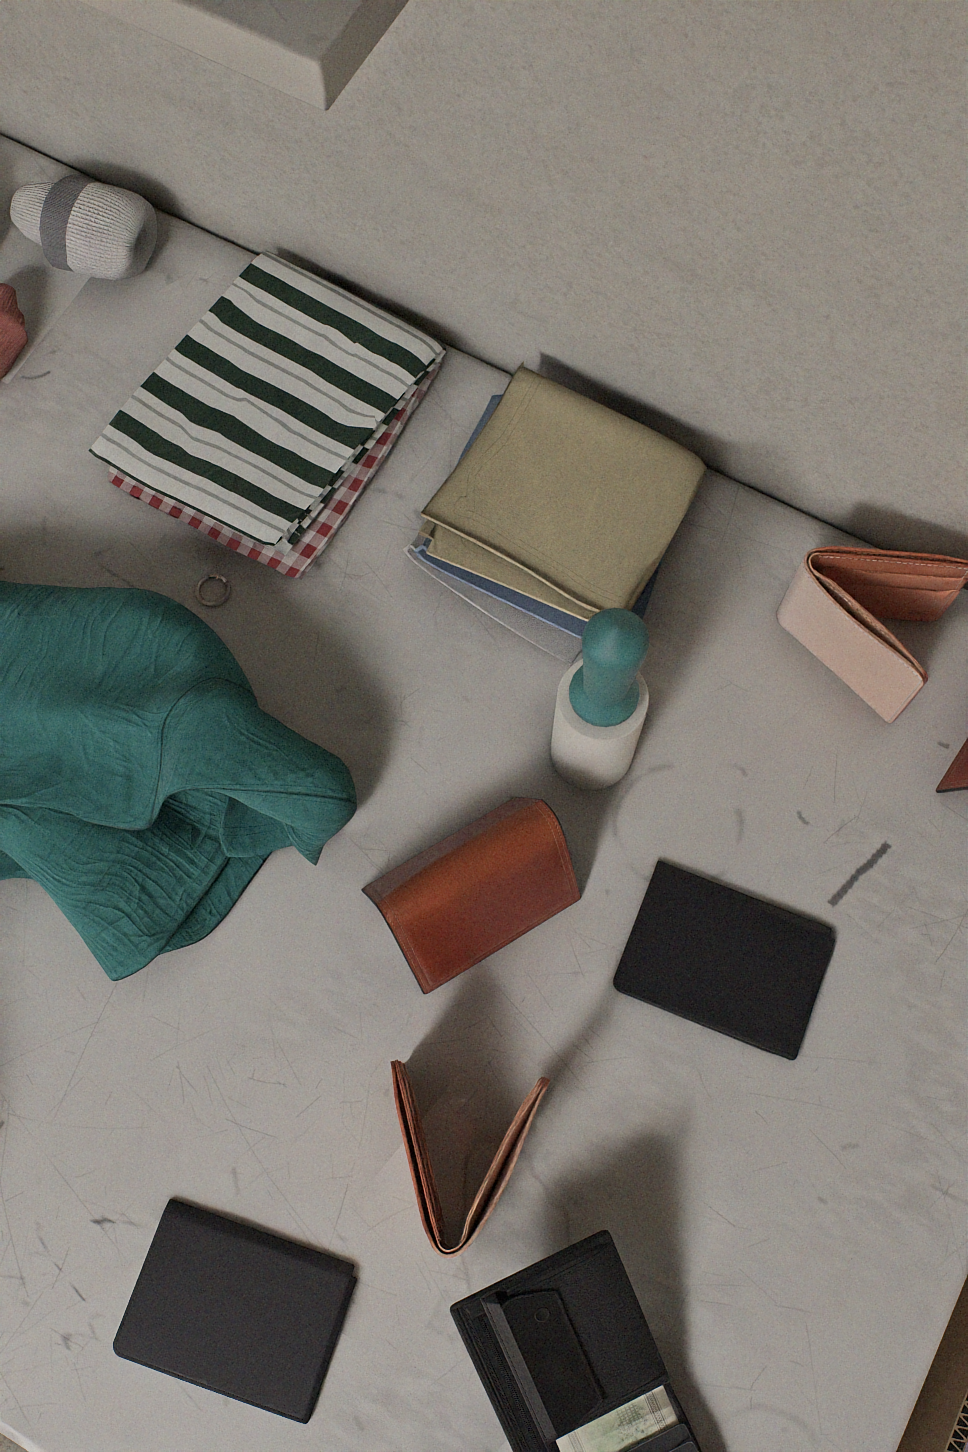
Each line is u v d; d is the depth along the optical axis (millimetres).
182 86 912
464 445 988
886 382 814
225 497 937
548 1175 823
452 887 796
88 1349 791
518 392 936
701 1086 840
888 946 868
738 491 976
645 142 743
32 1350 791
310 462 952
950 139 643
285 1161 825
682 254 807
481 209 865
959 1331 896
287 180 945
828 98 658
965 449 830
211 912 871
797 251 757
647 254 823
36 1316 797
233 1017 854
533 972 863
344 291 999
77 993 858
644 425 936
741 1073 843
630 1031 851
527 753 911
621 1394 755
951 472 856
